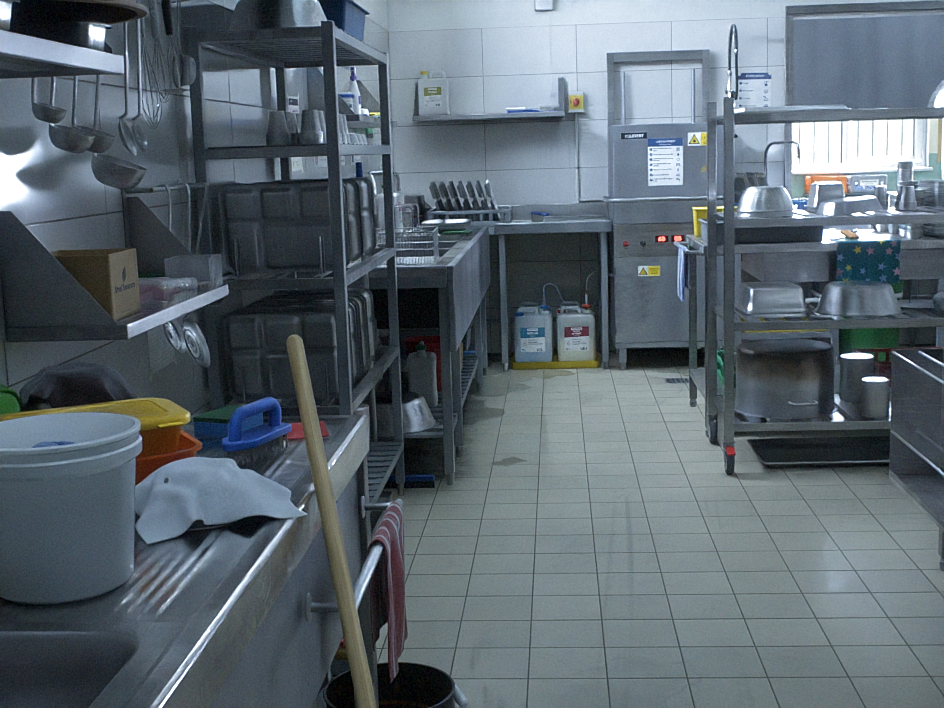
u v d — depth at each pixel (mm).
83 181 2780
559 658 3280
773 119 4834
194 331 3392
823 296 5195
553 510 4635
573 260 8154
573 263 8155
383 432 5091
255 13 3665
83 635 1267
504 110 8026
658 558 4054
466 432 5980
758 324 4965
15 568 1336
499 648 3359
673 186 7282
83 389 1963
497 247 8171
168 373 3360
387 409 5111
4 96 2385
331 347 3731
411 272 4860
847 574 3844
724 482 4943
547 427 6032
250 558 1468
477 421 6217
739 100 7918
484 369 7478
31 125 2507
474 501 4790
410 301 5435
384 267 4865
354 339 3981
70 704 1277
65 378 1959
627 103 7968
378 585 2062
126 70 2840
